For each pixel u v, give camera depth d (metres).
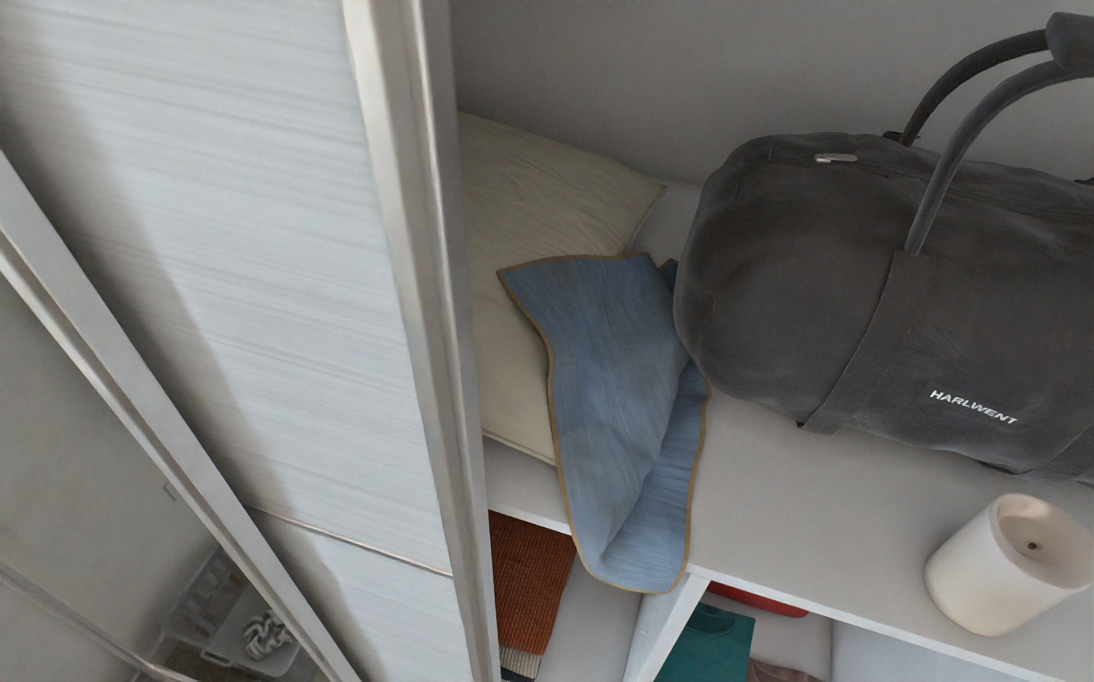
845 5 0.705
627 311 0.690
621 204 0.760
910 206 0.494
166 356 0.513
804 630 1.481
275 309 0.415
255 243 0.372
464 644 0.840
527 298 0.622
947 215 0.497
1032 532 0.492
